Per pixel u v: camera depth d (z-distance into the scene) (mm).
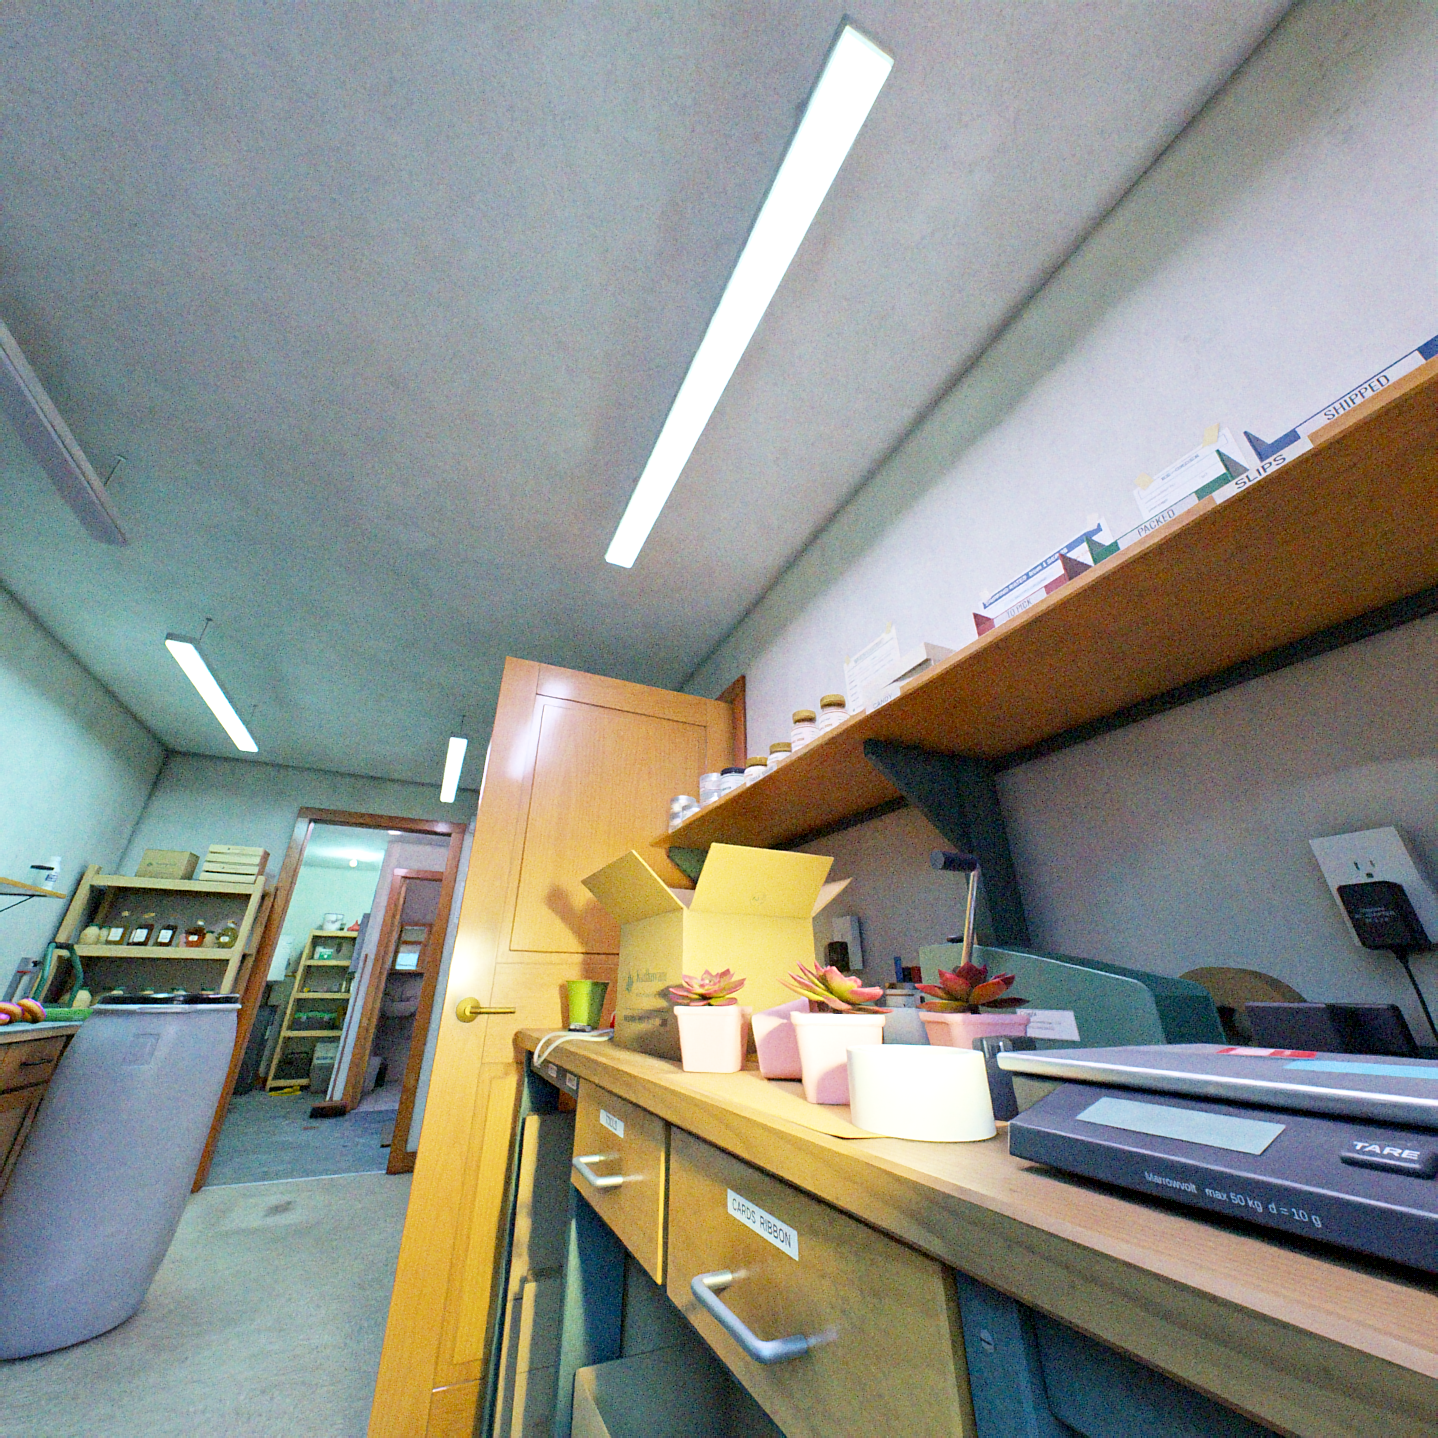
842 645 1704
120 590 2266
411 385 1486
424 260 1231
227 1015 2276
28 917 2777
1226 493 536
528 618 2413
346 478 1759
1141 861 876
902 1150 364
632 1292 916
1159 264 1026
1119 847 908
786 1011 661
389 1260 2337
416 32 937
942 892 1205
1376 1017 484
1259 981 626
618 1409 813
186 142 1062
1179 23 922
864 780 1243
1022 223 1162
